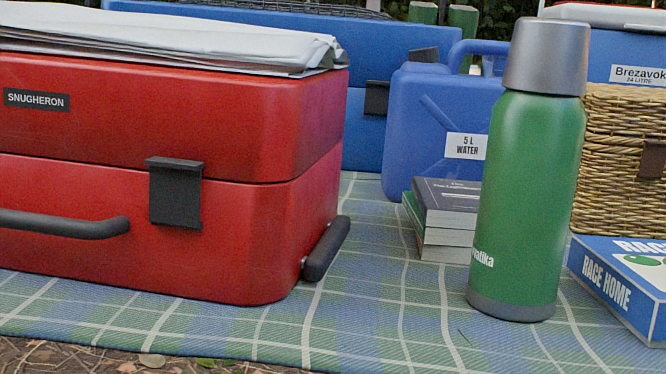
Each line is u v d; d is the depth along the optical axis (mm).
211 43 643
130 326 557
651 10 1307
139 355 519
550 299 636
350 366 521
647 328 597
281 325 585
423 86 984
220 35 667
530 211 604
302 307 628
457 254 782
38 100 606
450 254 783
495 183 620
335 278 708
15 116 614
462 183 920
